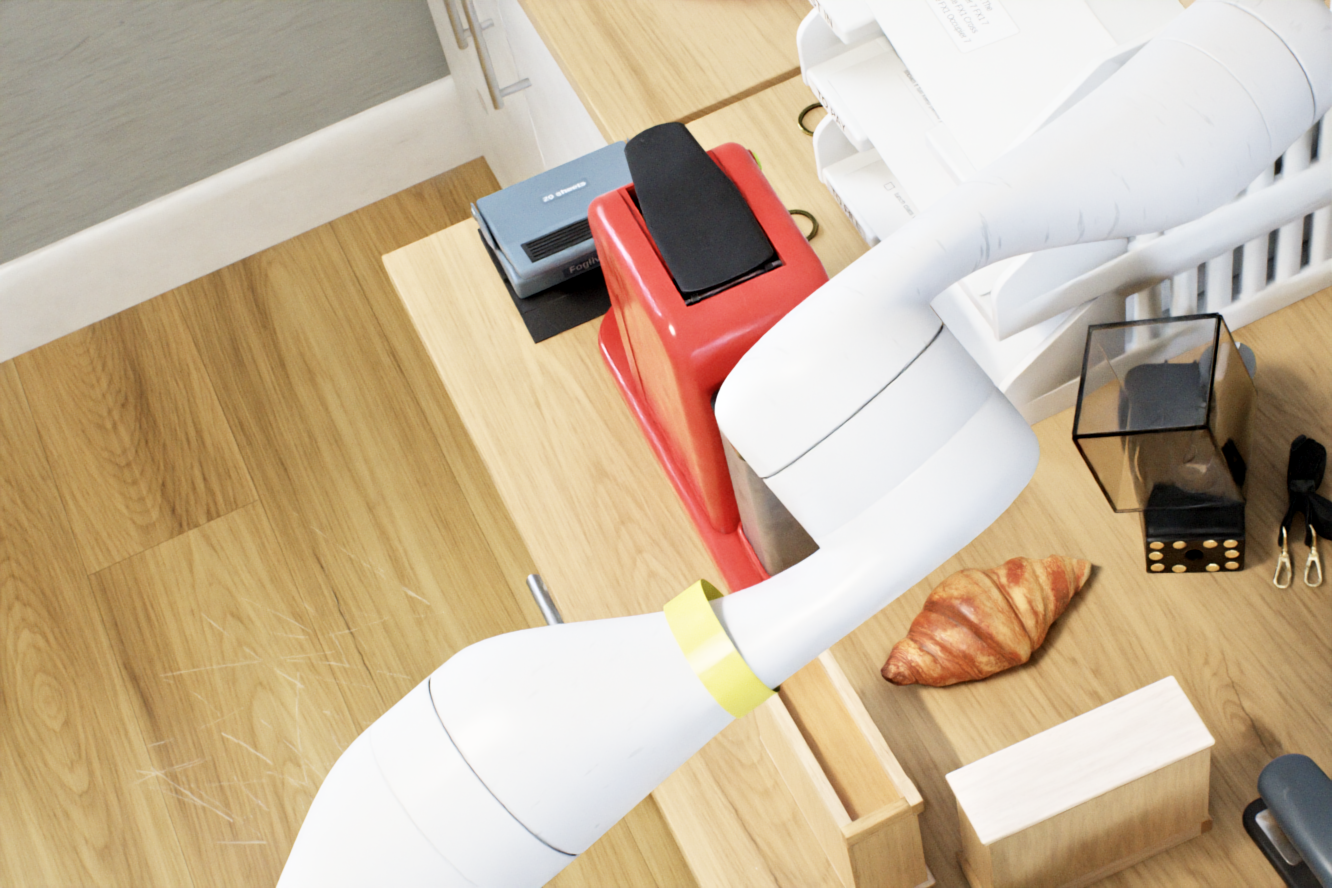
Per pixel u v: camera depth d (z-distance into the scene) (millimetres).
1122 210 899
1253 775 1232
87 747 2255
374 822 870
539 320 1500
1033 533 1347
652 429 1411
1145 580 1316
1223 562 1303
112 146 2462
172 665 2299
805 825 1254
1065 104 1195
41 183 2457
